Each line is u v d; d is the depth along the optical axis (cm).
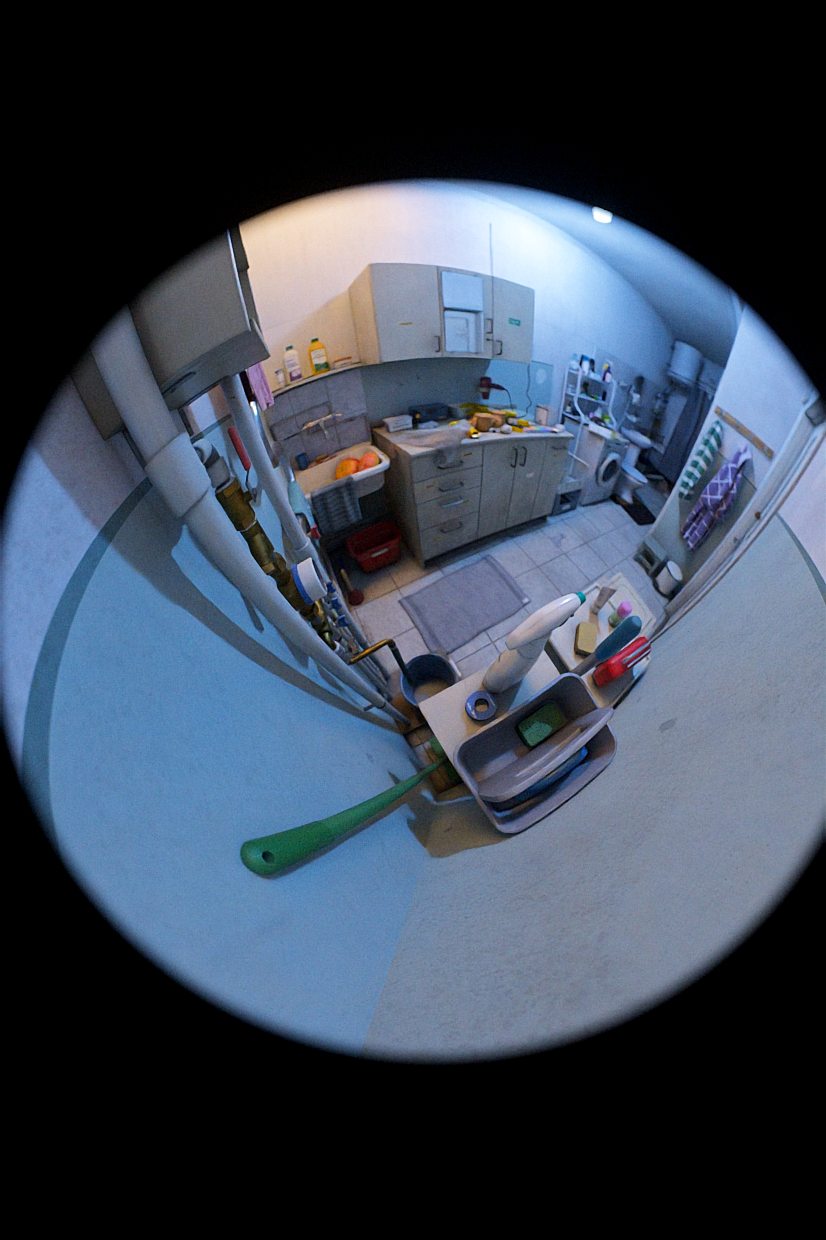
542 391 131.3
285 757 21.2
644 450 246.5
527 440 114.6
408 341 55.9
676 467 185.1
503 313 45.5
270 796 14.4
